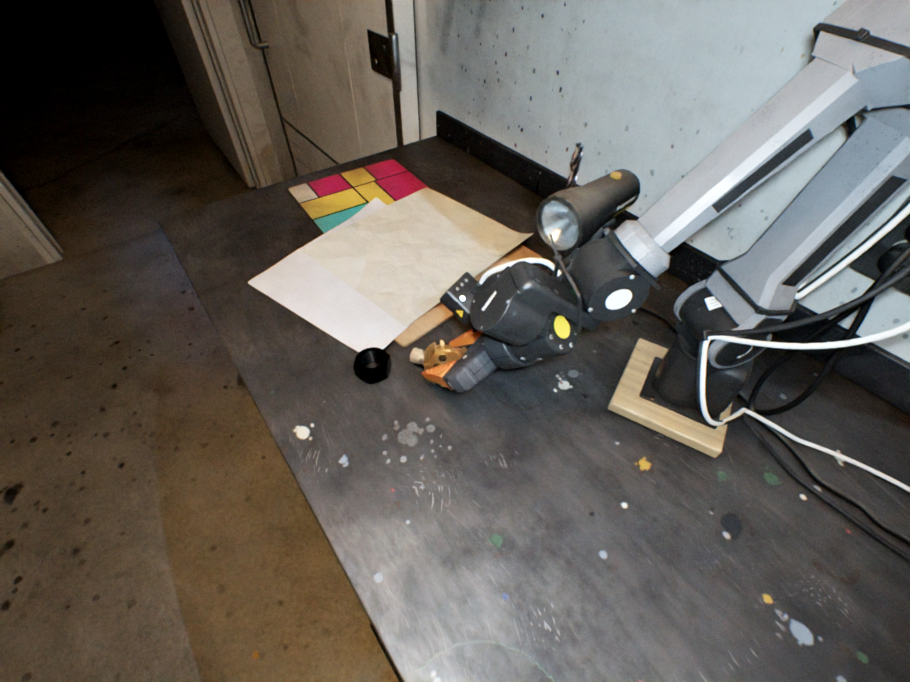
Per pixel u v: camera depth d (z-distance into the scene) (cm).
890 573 44.7
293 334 66.5
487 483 50.8
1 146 310.0
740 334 42.5
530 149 92.5
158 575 125.7
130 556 129.1
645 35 64.3
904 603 42.9
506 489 50.4
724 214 66.5
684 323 50.7
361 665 112.1
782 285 41.3
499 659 39.6
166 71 421.4
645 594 43.3
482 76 94.3
